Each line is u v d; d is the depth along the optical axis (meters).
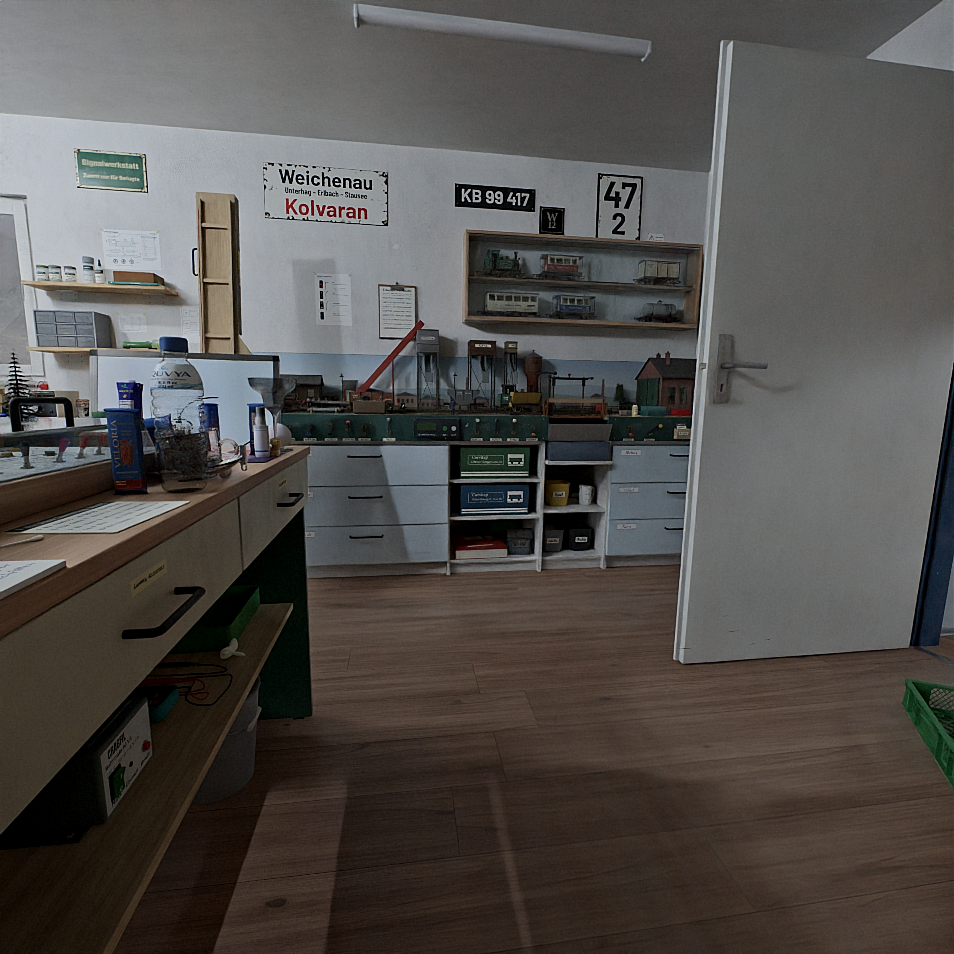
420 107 2.581
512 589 2.519
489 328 3.219
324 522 2.551
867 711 1.552
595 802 1.188
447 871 1.009
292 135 2.873
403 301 3.101
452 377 3.228
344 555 2.592
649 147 2.956
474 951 0.862
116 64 2.263
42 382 2.642
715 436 1.688
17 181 2.723
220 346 2.374
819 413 1.732
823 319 1.679
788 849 1.067
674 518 2.847
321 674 1.722
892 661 1.857
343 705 1.551
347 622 2.124
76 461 0.683
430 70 2.286
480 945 0.871
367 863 1.024
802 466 1.754
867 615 1.895
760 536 1.773
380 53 2.176
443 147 2.992
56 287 2.728
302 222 2.964
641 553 2.839
